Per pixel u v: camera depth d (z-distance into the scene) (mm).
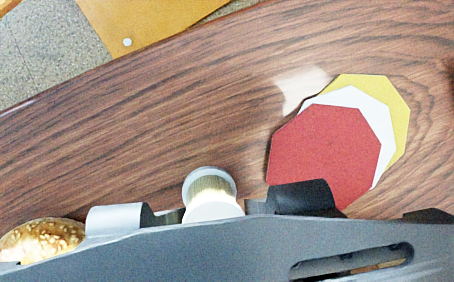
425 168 227
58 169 199
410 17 200
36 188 200
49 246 177
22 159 195
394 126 214
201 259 86
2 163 194
